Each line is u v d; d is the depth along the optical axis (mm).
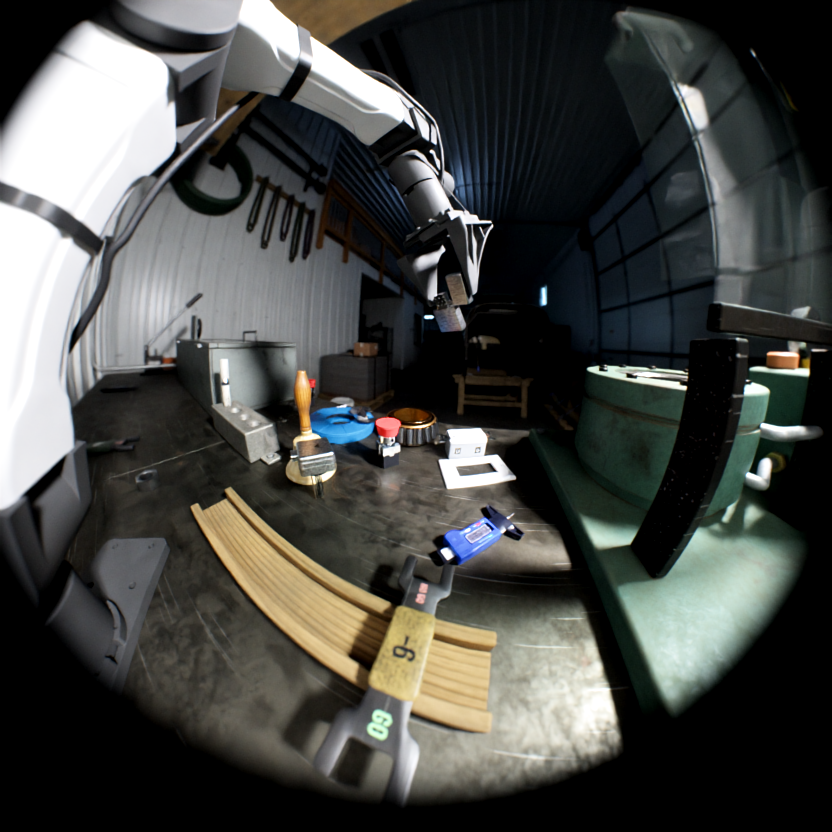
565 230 5371
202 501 125
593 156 2224
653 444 95
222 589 54
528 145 2627
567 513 137
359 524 161
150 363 522
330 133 2536
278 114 1496
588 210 3940
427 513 183
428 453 323
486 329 3885
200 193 930
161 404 306
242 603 52
